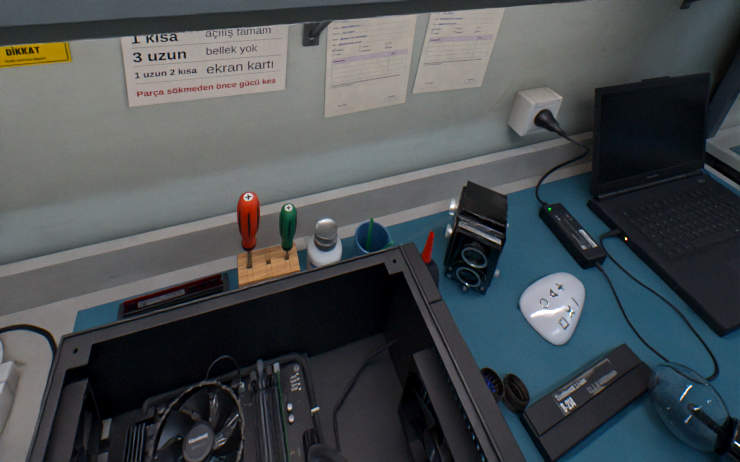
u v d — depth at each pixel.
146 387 0.439
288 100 0.583
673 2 0.803
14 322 0.534
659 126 0.809
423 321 0.432
